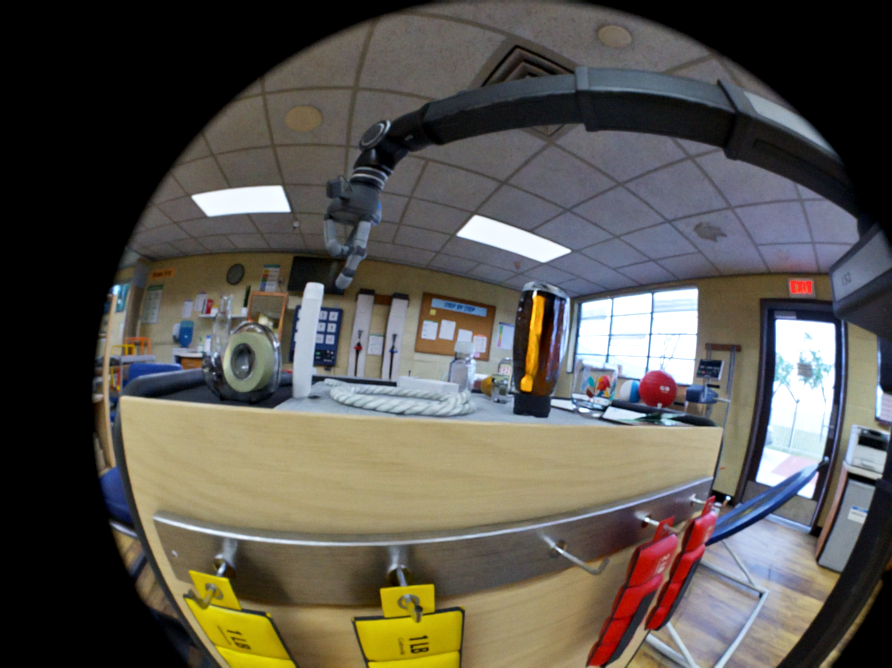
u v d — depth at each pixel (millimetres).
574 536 292
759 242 1543
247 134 634
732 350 2421
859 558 179
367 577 191
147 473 93
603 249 2721
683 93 129
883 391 197
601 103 184
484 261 3608
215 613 91
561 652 371
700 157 983
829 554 906
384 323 3906
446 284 4236
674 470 407
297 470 173
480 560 239
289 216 2007
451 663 195
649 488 377
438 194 1990
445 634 185
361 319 3603
